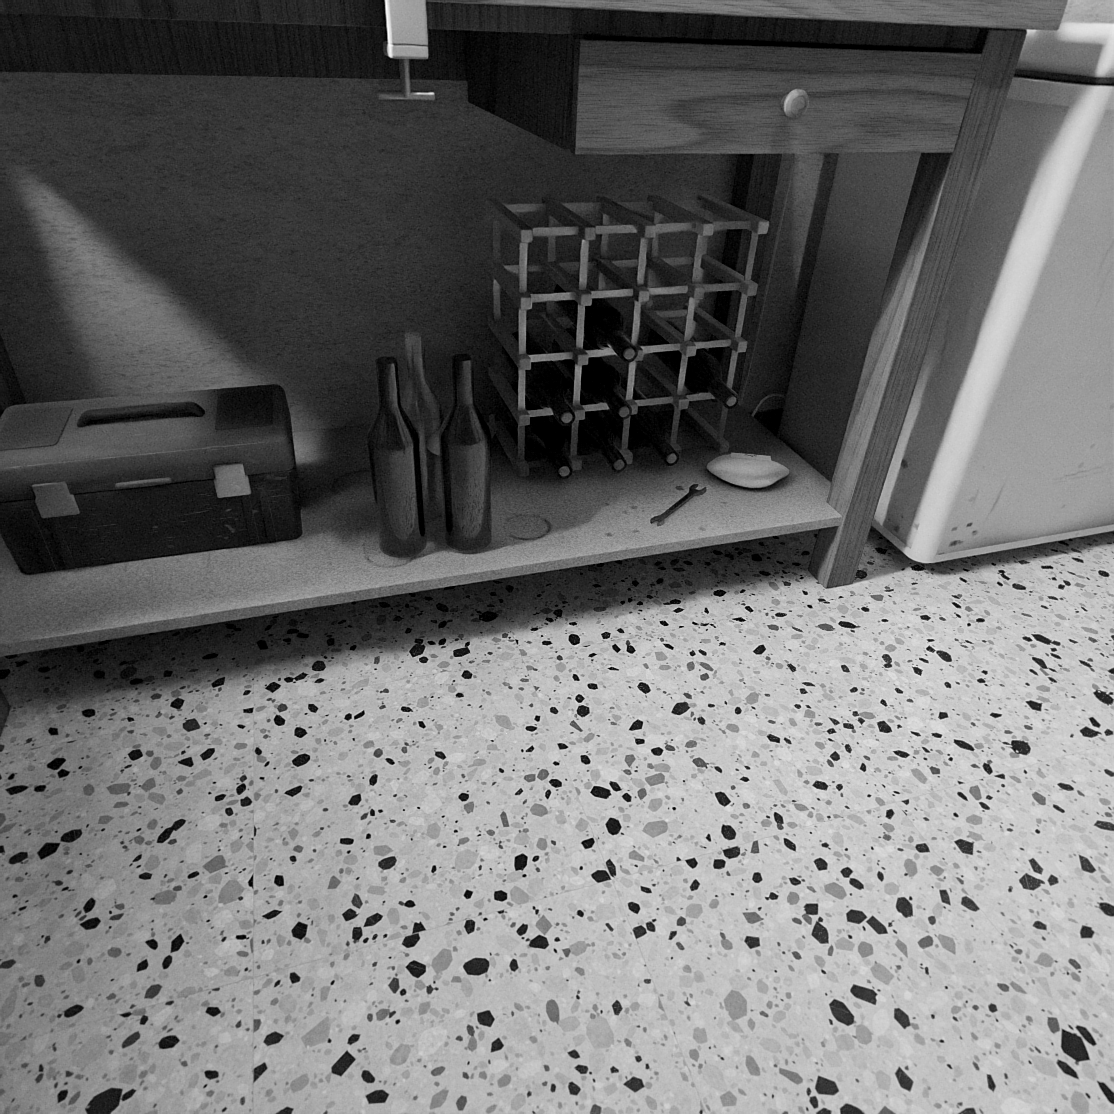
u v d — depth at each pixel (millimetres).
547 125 917
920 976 840
